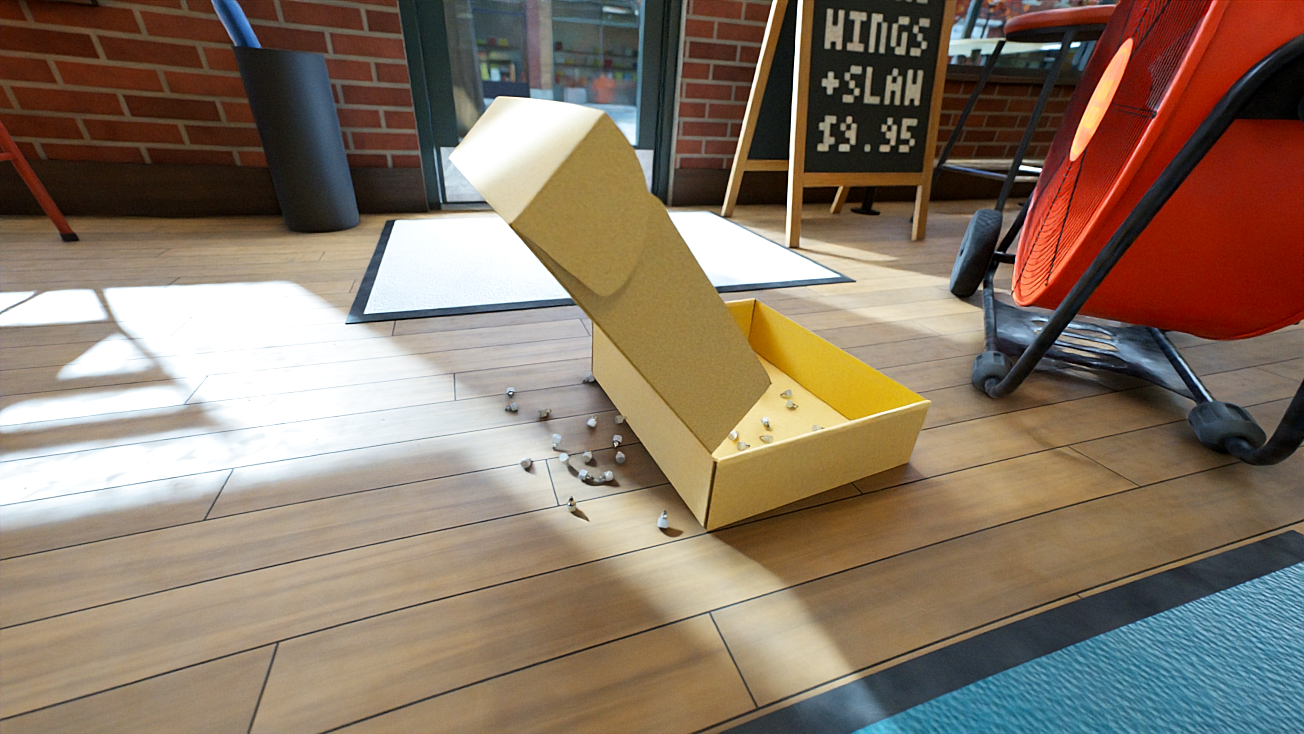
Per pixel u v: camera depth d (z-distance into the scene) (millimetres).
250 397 715
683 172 2029
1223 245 590
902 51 1546
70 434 630
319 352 840
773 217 1984
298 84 1324
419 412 701
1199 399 765
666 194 2099
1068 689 402
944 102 2294
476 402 730
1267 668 432
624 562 493
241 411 684
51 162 1431
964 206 2412
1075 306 633
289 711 367
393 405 713
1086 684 407
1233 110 511
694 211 2014
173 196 1540
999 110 2415
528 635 422
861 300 1187
